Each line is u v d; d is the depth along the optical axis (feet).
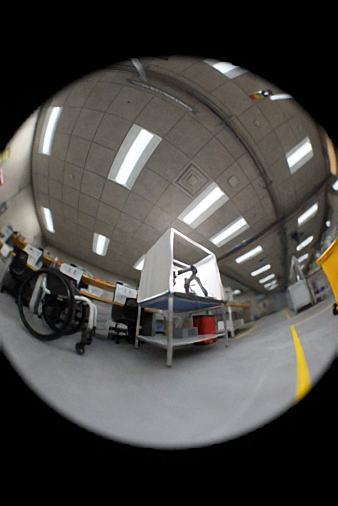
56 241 10.364
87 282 7.506
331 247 0.998
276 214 6.467
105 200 6.962
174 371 1.901
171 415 0.363
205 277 7.410
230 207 7.361
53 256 5.293
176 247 11.296
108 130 3.168
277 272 17.224
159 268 4.941
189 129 3.541
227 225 8.802
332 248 0.970
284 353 1.050
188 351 4.101
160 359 2.912
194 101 1.926
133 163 5.190
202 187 6.415
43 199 5.427
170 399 0.732
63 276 2.429
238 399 0.433
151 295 4.603
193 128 3.472
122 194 6.732
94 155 4.214
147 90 1.475
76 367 0.927
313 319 1.559
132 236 10.085
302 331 1.448
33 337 0.782
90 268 14.347
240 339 4.781
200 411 0.398
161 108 2.537
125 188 6.407
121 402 0.490
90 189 6.054
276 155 3.362
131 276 17.293
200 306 5.901
